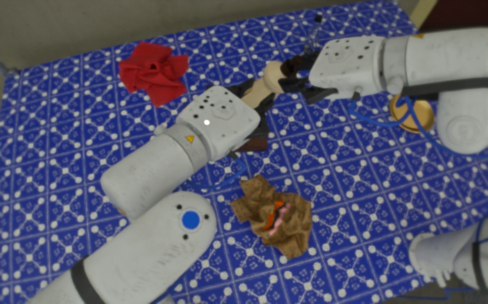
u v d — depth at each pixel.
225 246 0.810
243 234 0.823
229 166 0.911
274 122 0.975
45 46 1.143
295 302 0.748
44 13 1.008
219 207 0.857
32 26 1.042
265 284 0.768
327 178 0.890
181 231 0.295
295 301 0.749
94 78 1.063
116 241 0.277
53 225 0.837
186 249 0.293
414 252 0.783
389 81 0.368
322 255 0.797
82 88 1.045
